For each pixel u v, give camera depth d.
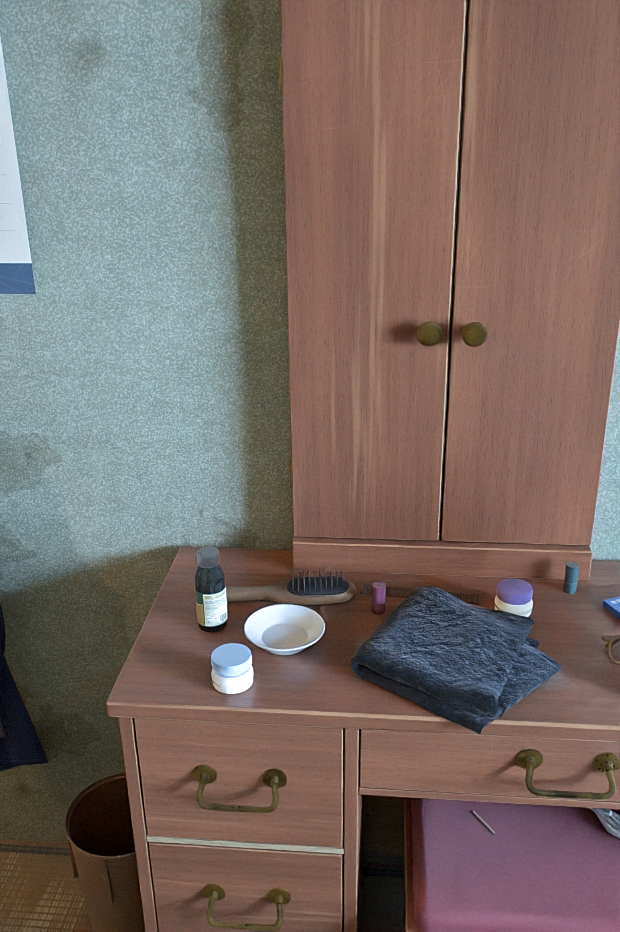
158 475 1.370
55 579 1.467
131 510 1.400
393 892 1.596
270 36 1.105
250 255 1.219
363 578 1.295
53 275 1.257
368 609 1.215
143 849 1.142
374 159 1.086
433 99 1.052
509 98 1.044
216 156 1.170
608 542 1.344
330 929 1.167
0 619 1.443
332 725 1.016
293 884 1.140
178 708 1.028
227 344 1.274
